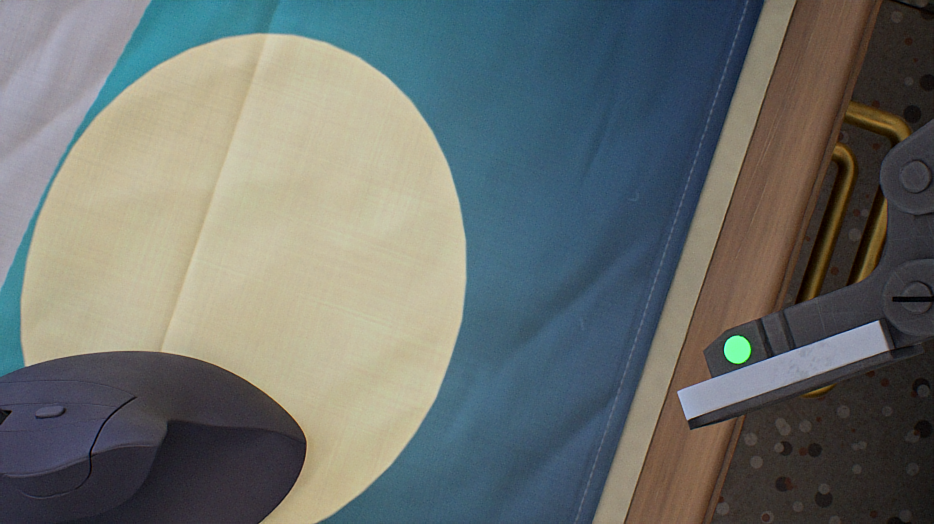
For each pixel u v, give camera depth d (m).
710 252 0.799
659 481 0.798
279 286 0.798
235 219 0.799
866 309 0.408
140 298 0.798
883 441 1.714
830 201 1.062
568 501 0.795
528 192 0.798
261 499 0.785
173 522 0.782
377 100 0.800
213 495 0.781
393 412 0.796
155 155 0.799
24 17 0.801
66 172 0.799
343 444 0.796
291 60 0.800
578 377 0.796
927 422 1.714
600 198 0.798
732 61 0.799
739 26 0.800
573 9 0.800
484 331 0.797
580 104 0.799
